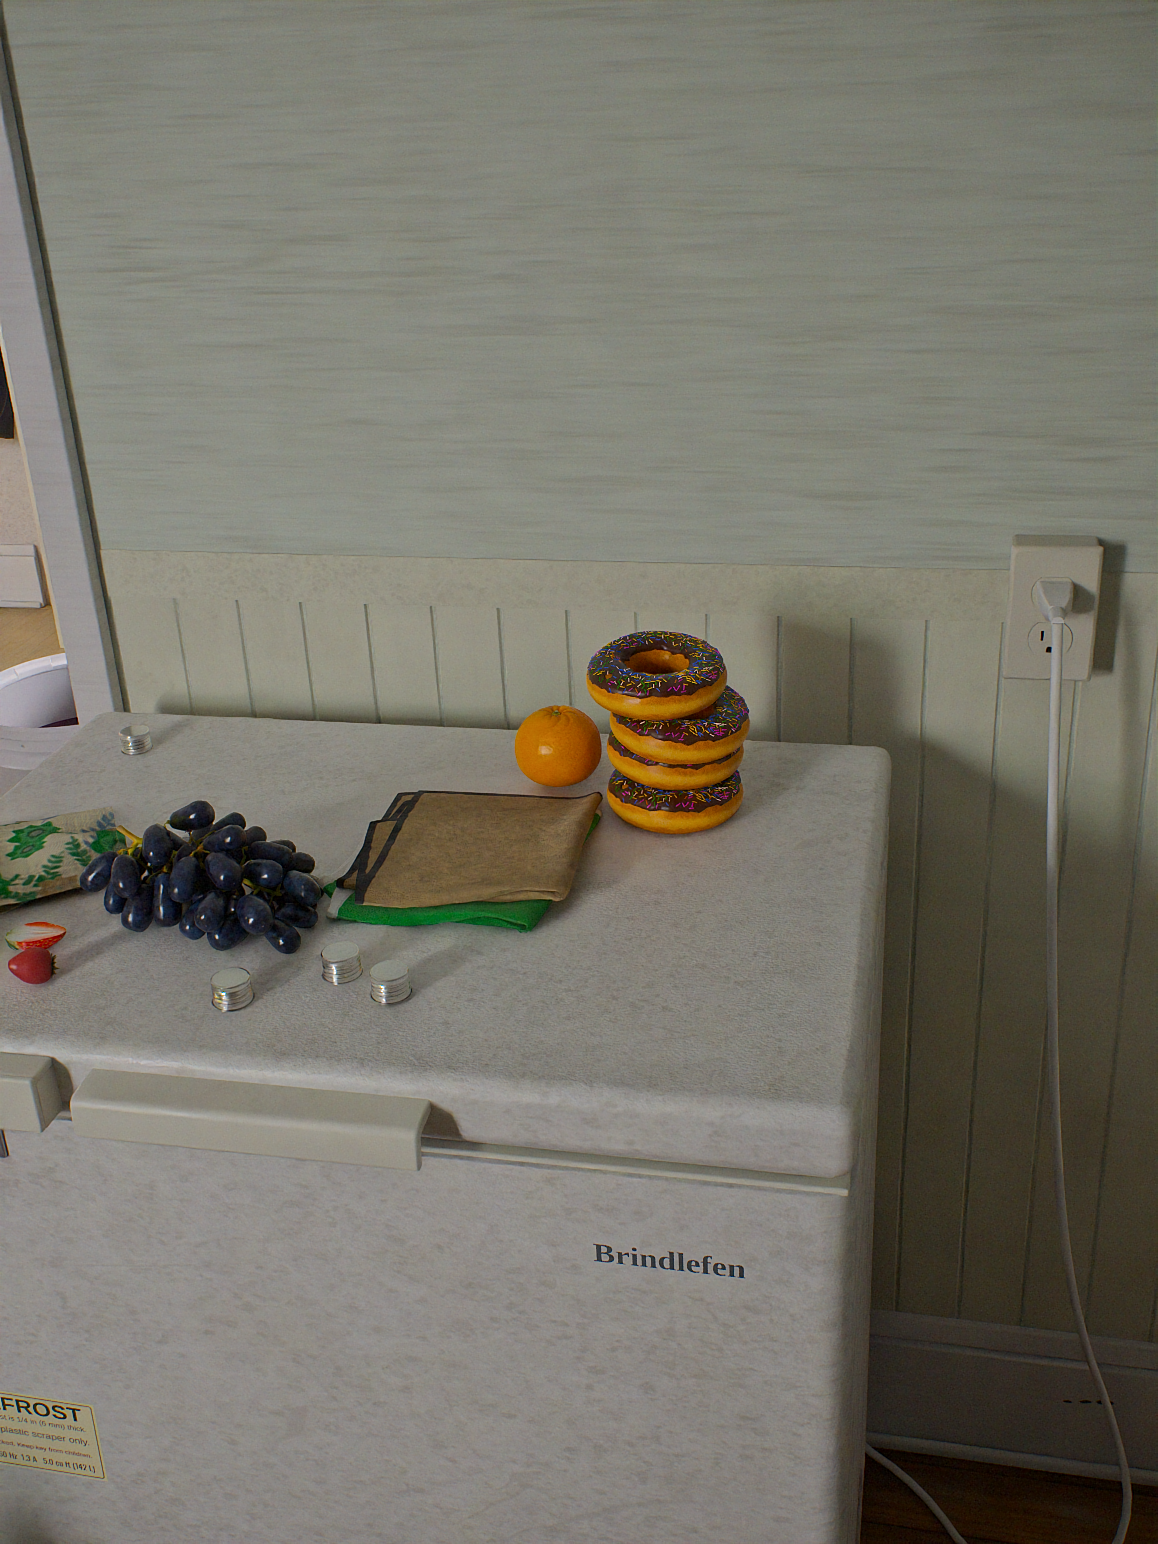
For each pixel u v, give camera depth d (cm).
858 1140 93.8
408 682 150.6
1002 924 148.5
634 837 123.1
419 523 143.8
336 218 133.9
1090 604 130.5
